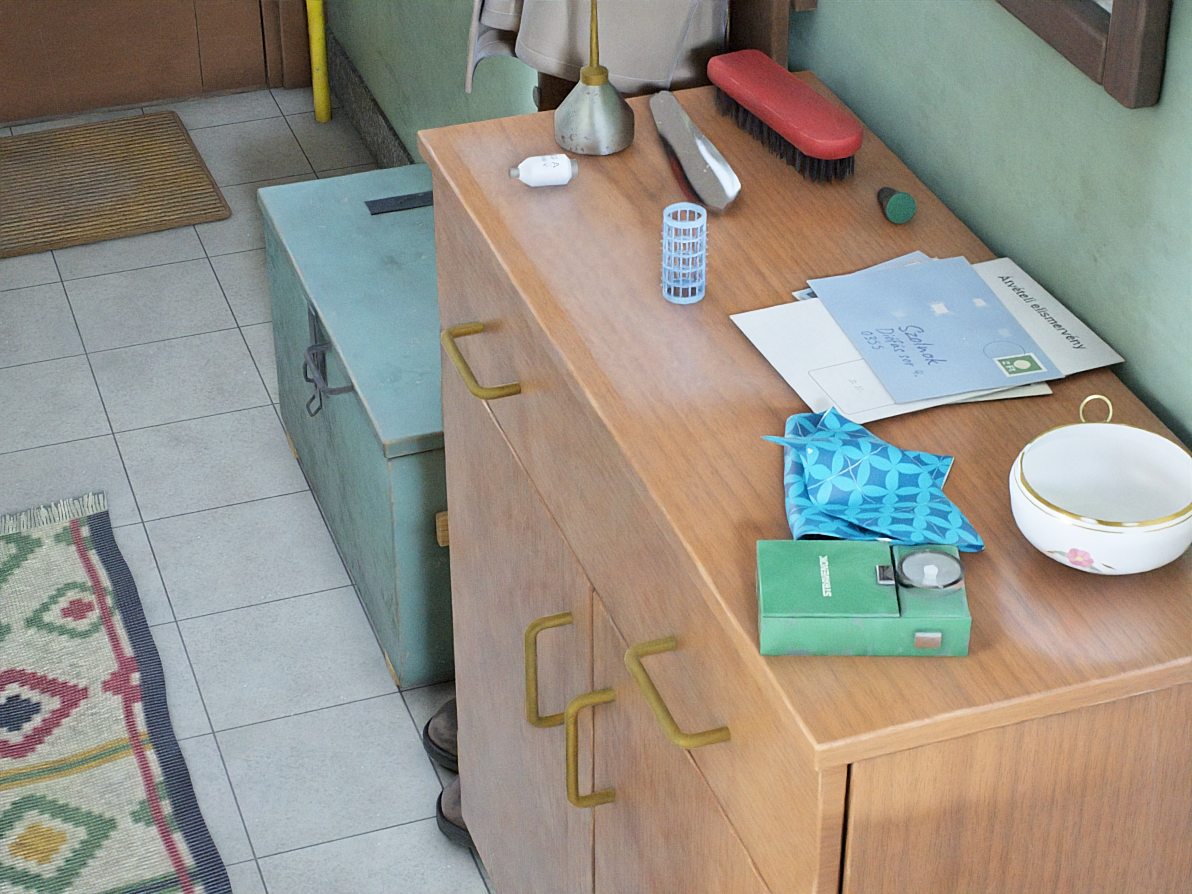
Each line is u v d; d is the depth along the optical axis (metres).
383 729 2.538
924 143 1.801
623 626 1.594
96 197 3.504
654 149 1.829
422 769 2.486
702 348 1.590
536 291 1.653
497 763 2.041
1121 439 1.428
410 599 2.504
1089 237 1.588
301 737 2.528
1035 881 1.383
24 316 3.246
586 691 1.716
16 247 3.382
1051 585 1.375
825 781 1.288
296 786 2.465
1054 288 1.647
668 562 1.472
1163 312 1.515
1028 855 1.369
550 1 1.919
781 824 1.361
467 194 1.770
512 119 1.873
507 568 1.876
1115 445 1.431
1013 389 1.543
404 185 2.838
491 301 1.768
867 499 1.426
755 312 1.619
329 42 3.768
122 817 2.420
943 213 1.743
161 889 2.335
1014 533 1.417
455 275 1.859
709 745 1.462
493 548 1.908
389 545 2.478
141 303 3.273
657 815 1.601
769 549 1.356
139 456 2.966
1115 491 1.432
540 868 1.960
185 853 2.376
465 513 1.980
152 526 2.843
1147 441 1.420
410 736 2.529
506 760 2.006
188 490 2.905
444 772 2.482
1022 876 1.377
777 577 1.334
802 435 1.485
